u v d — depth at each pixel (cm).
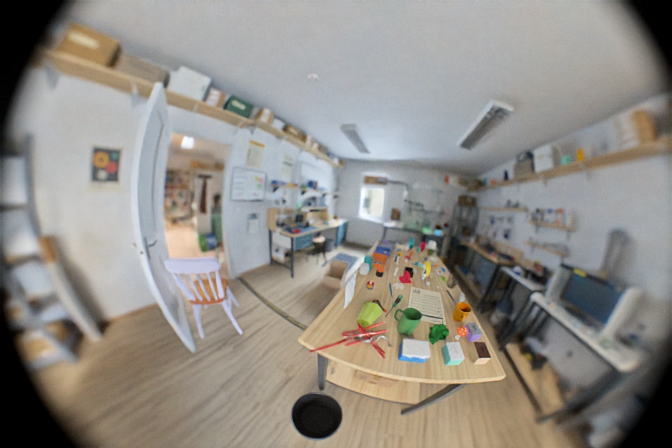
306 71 80.8
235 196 148.8
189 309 62.4
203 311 72.8
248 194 169.2
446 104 92.5
